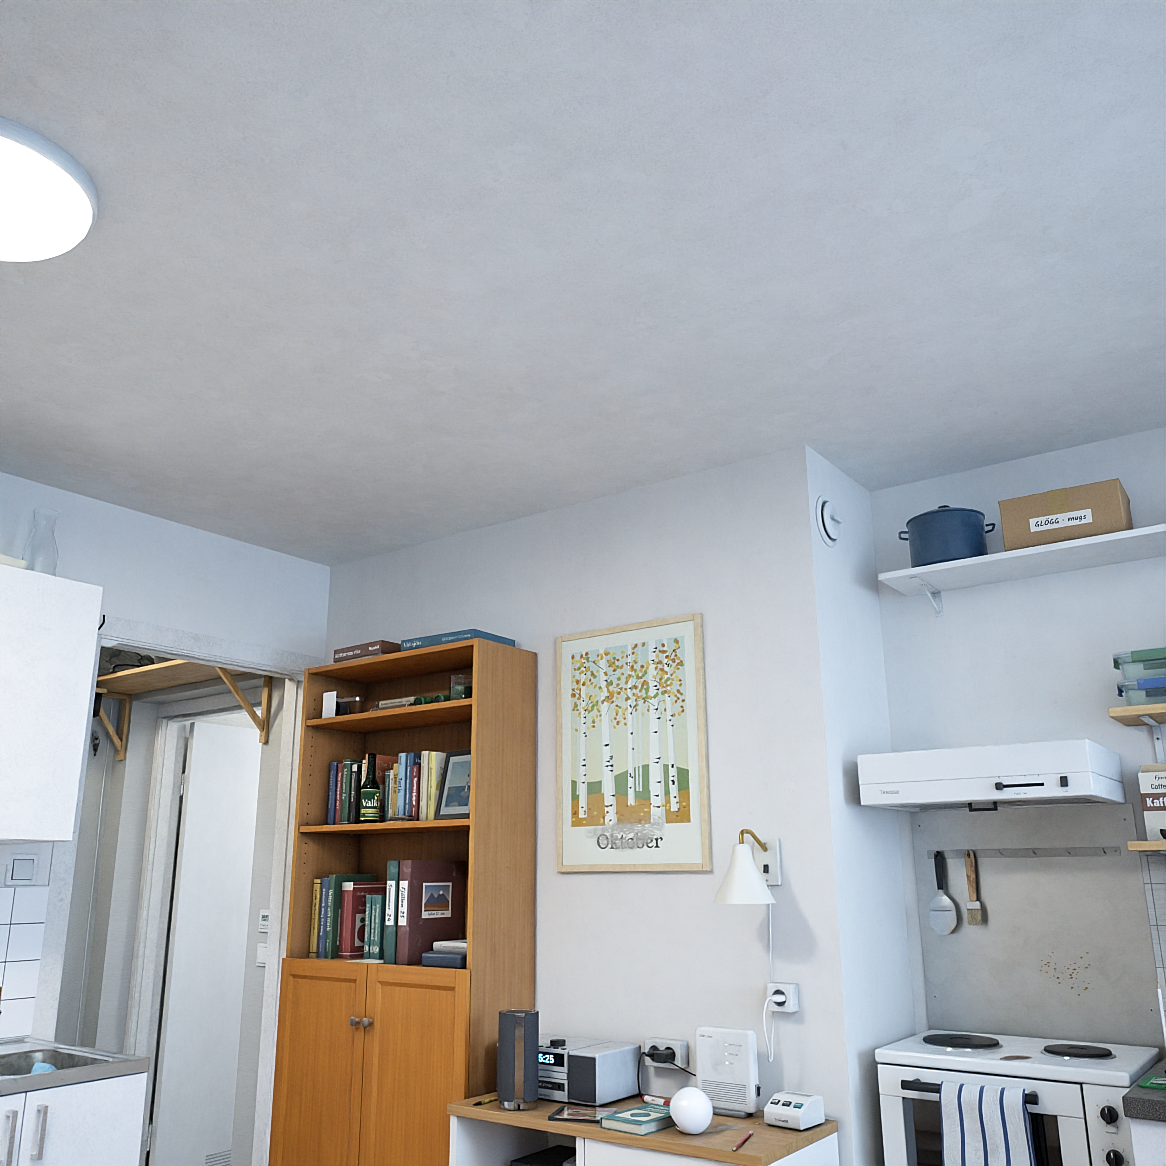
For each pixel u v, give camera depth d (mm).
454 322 2286
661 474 3165
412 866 3146
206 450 2966
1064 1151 2253
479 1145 2730
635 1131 2372
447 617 3649
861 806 2846
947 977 2872
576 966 3031
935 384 2590
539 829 3216
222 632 3647
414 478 3185
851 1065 2532
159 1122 4423
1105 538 2649
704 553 3069
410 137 1711
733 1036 2584
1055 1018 2695
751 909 2746
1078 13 1472
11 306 2212
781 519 2939
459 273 2100
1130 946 2630
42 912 2997
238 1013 4799
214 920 4781
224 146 1730
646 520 3221
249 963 3886
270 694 4142
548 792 3225
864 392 2631
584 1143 2450
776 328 2319
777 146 1738
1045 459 3016
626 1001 2910
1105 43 1525
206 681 4430
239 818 4972
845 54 1543
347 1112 3036
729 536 3030
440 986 2922
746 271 2099
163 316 2255
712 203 1885
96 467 3085
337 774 3566
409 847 3498
